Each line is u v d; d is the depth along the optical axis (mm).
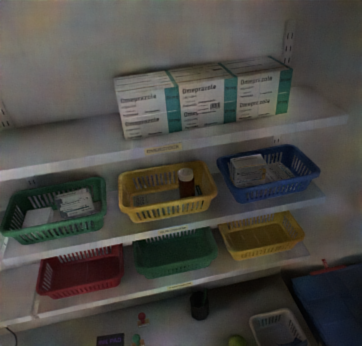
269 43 838
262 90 728
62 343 1267
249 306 1343
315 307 1333
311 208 1270
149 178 966
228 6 763
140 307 1373
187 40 791
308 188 948
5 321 949
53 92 799
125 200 891
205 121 740
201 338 1248
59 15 703
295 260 1072
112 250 1112
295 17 811
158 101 684
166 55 802
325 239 1416
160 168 958
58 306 977
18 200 904
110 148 701
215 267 1056
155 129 721
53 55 748
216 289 1419
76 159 676
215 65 770
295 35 839
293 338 1216
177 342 1241
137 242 1089
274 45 844
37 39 722
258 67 738
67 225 799
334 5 813
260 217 1173
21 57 737
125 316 1344
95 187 946
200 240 1136
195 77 710
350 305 1329
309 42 859
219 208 903
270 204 903
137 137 722
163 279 1031
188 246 1117
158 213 897
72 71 779
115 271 1067
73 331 1305
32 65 752
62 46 741
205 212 894
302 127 749
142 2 721
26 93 787
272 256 1076
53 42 732
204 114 729
